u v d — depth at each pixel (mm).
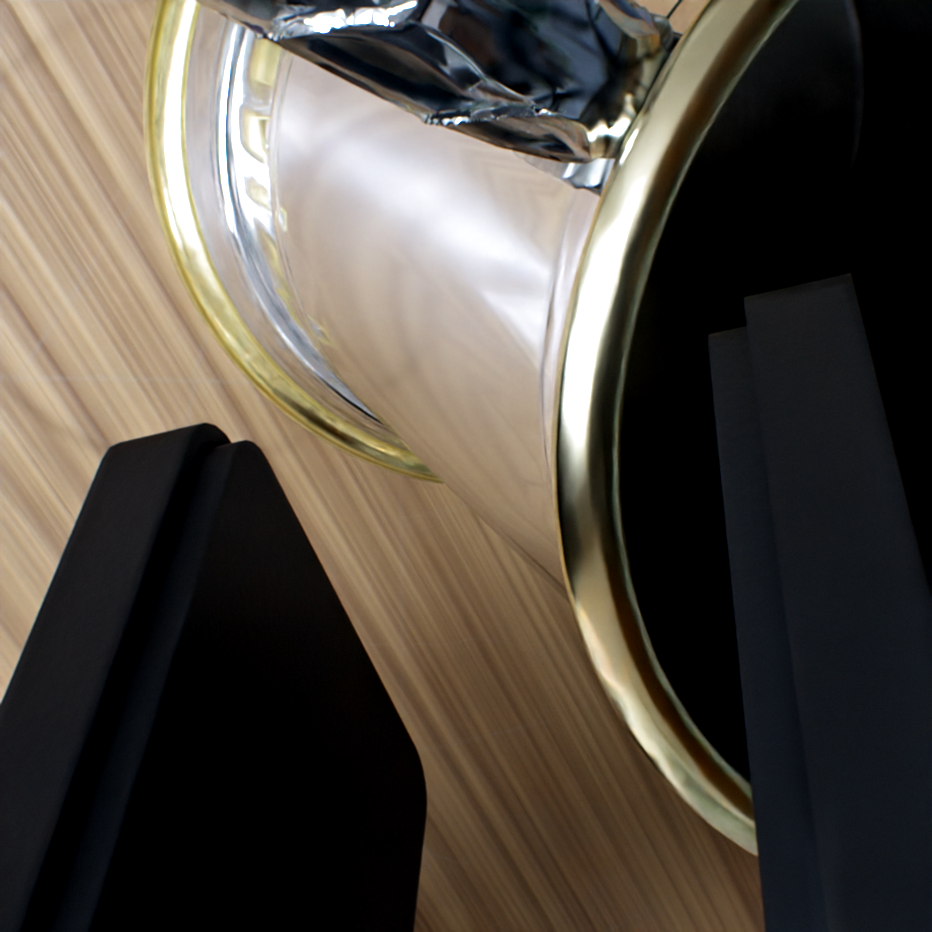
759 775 51
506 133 85
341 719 83
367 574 232
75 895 56
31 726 63
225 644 71
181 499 74
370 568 232
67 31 193
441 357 123
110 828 58
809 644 53
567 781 256
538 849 259
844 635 52
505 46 76
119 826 58
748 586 58
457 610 239
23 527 214
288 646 78
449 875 256
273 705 75
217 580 71
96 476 77
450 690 243
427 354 127
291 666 78
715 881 273
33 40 192
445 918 259
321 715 80
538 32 76
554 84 78
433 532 233
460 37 74
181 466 75
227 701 70
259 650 74
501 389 110
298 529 83
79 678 64
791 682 53
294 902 72
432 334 124
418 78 78
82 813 60
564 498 92
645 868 268
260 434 219
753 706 53
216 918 64
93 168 200
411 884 88
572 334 89
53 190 199
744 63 85
